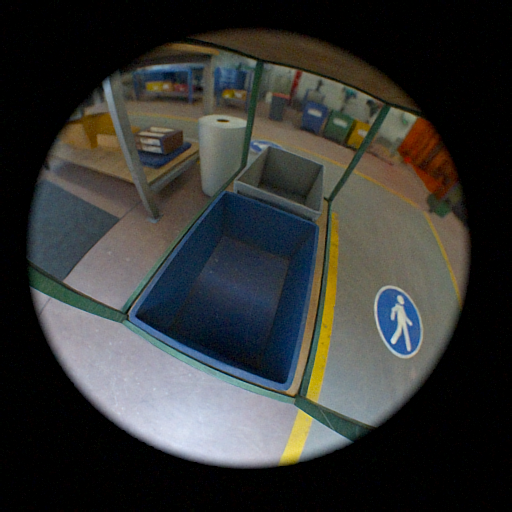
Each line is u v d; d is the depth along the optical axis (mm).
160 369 538
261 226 504
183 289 418
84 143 974
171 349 376
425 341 729
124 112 457
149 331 226
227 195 453
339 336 719
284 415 500
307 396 551
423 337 745
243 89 4275
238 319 452
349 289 885
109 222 883
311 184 772
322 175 615
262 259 582
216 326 431
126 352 543
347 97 3299
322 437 445
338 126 2413
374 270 1000
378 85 238
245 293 500
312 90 3482
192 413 465
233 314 458
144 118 2123
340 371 621
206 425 446
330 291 859
